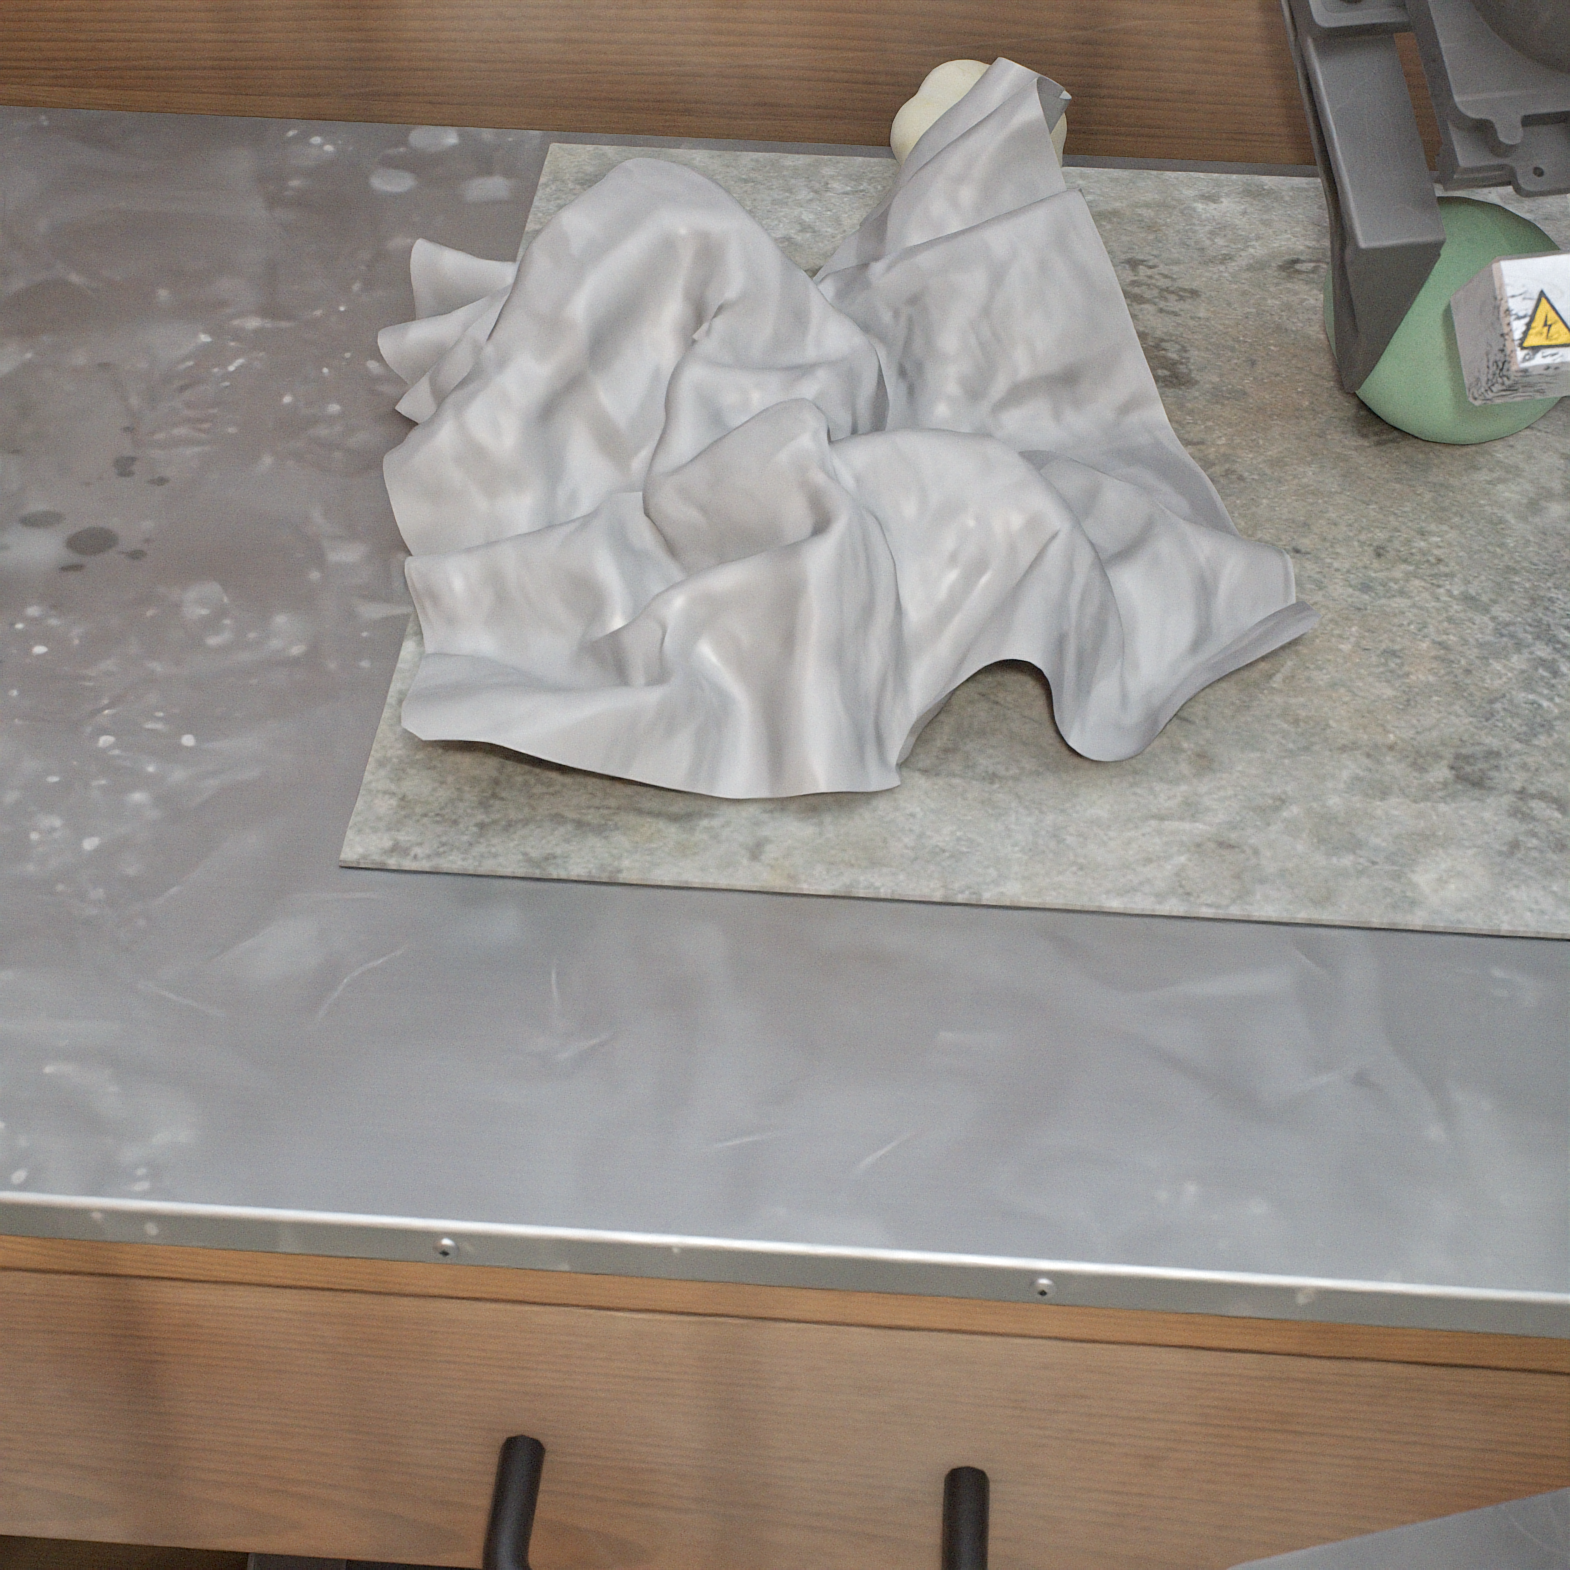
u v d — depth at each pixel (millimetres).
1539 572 633
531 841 557
